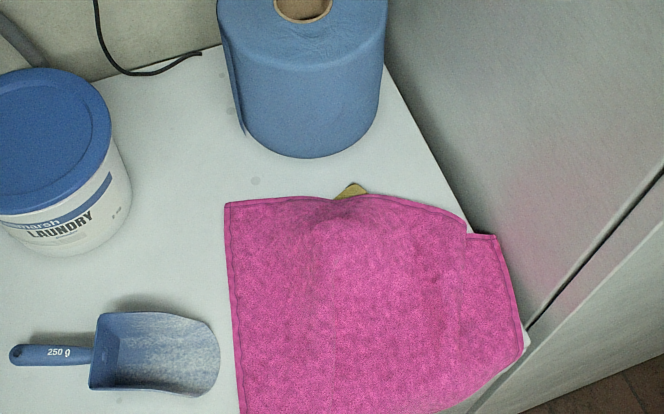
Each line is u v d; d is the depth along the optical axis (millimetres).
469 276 808
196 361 763
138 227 844
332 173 880
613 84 516
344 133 857
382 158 890
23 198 689
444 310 770
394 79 1014
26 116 744
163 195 865
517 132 691
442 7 768
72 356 724
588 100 554
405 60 942
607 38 505
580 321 767
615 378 1599
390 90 942
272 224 838
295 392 735
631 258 583
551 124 622
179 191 868
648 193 522
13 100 754
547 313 768
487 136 764
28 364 721
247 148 898
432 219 827
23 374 759
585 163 589
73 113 745
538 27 591
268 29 746
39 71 764
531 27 601
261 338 774
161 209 856
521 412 1564
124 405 743
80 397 747
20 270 818
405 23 895
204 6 979
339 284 785
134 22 957
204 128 913
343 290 787
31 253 828
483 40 698
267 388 745
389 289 798
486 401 1106
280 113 804
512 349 768
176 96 938
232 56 770
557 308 739
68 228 760
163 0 942
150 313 738
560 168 632
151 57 1027
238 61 762
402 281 801
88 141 728
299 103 779
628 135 519
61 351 724
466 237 832
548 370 1051
